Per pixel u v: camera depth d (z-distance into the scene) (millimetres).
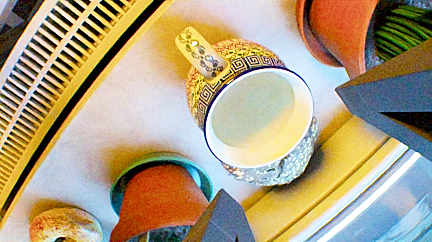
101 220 344
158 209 230
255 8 261
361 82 69
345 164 335
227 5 253
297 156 317
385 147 313
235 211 88
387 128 73
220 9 253
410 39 168
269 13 267
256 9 262
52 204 311
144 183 278
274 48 288
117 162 307
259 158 236
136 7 307
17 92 312
